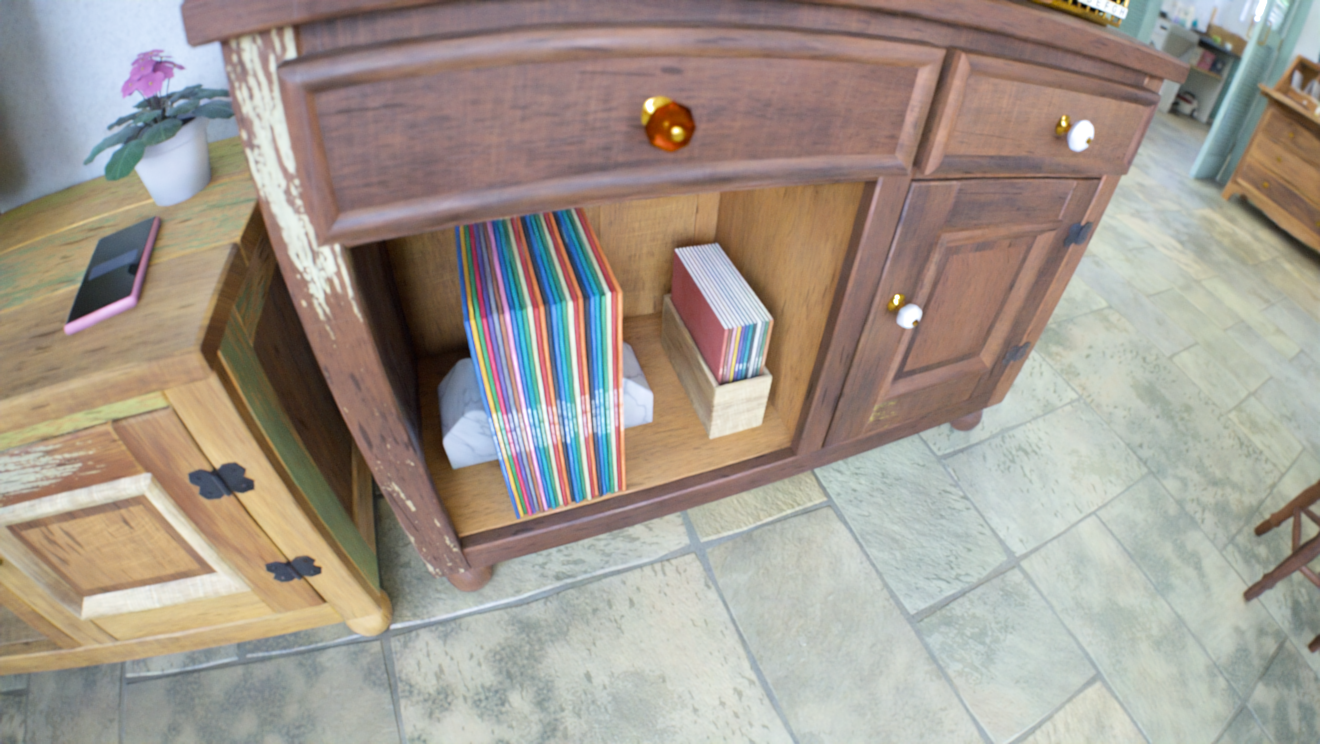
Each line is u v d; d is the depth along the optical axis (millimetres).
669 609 762
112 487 301
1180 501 1043
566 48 315
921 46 428
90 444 275
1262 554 956
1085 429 1164
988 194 629
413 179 327
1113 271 1762
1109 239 1957
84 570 322
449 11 286
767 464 807
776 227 767
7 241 302
